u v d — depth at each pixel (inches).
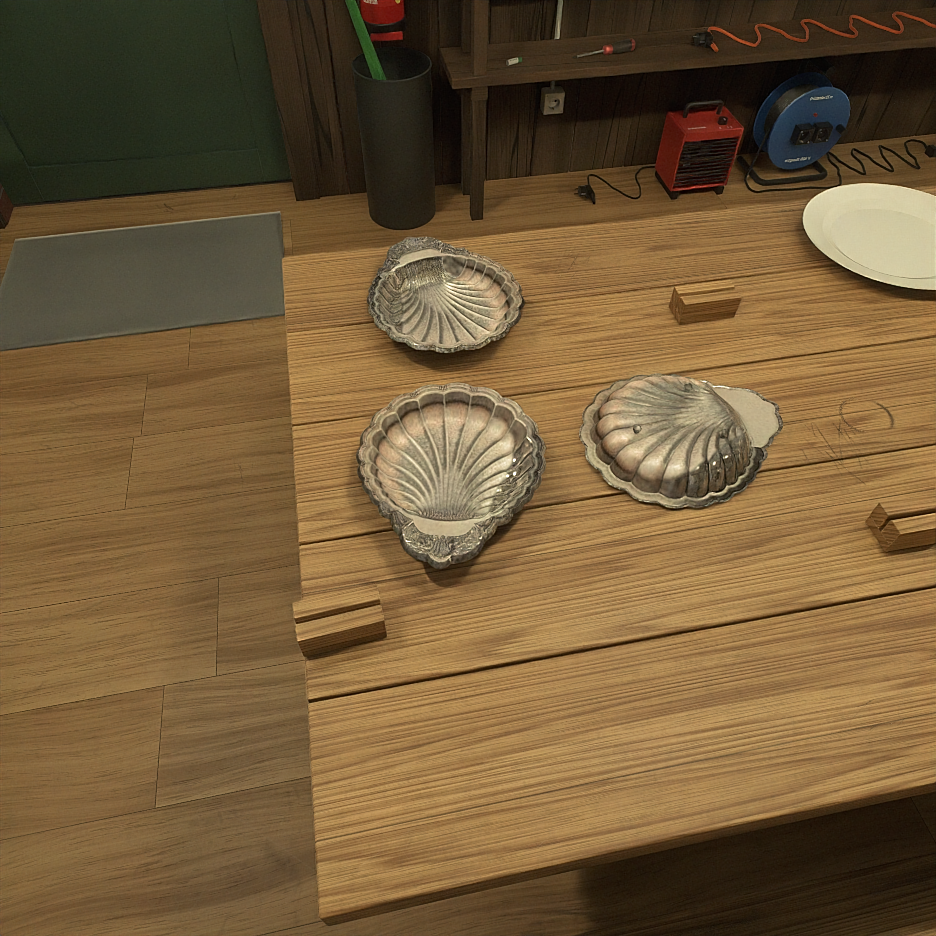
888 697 25.79
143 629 59.60
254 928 46.65
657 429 32.09
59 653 58.27
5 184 95.92
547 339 37.62
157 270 89.47
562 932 46.60
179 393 76.57
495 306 38.64
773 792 23.76
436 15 85.85
